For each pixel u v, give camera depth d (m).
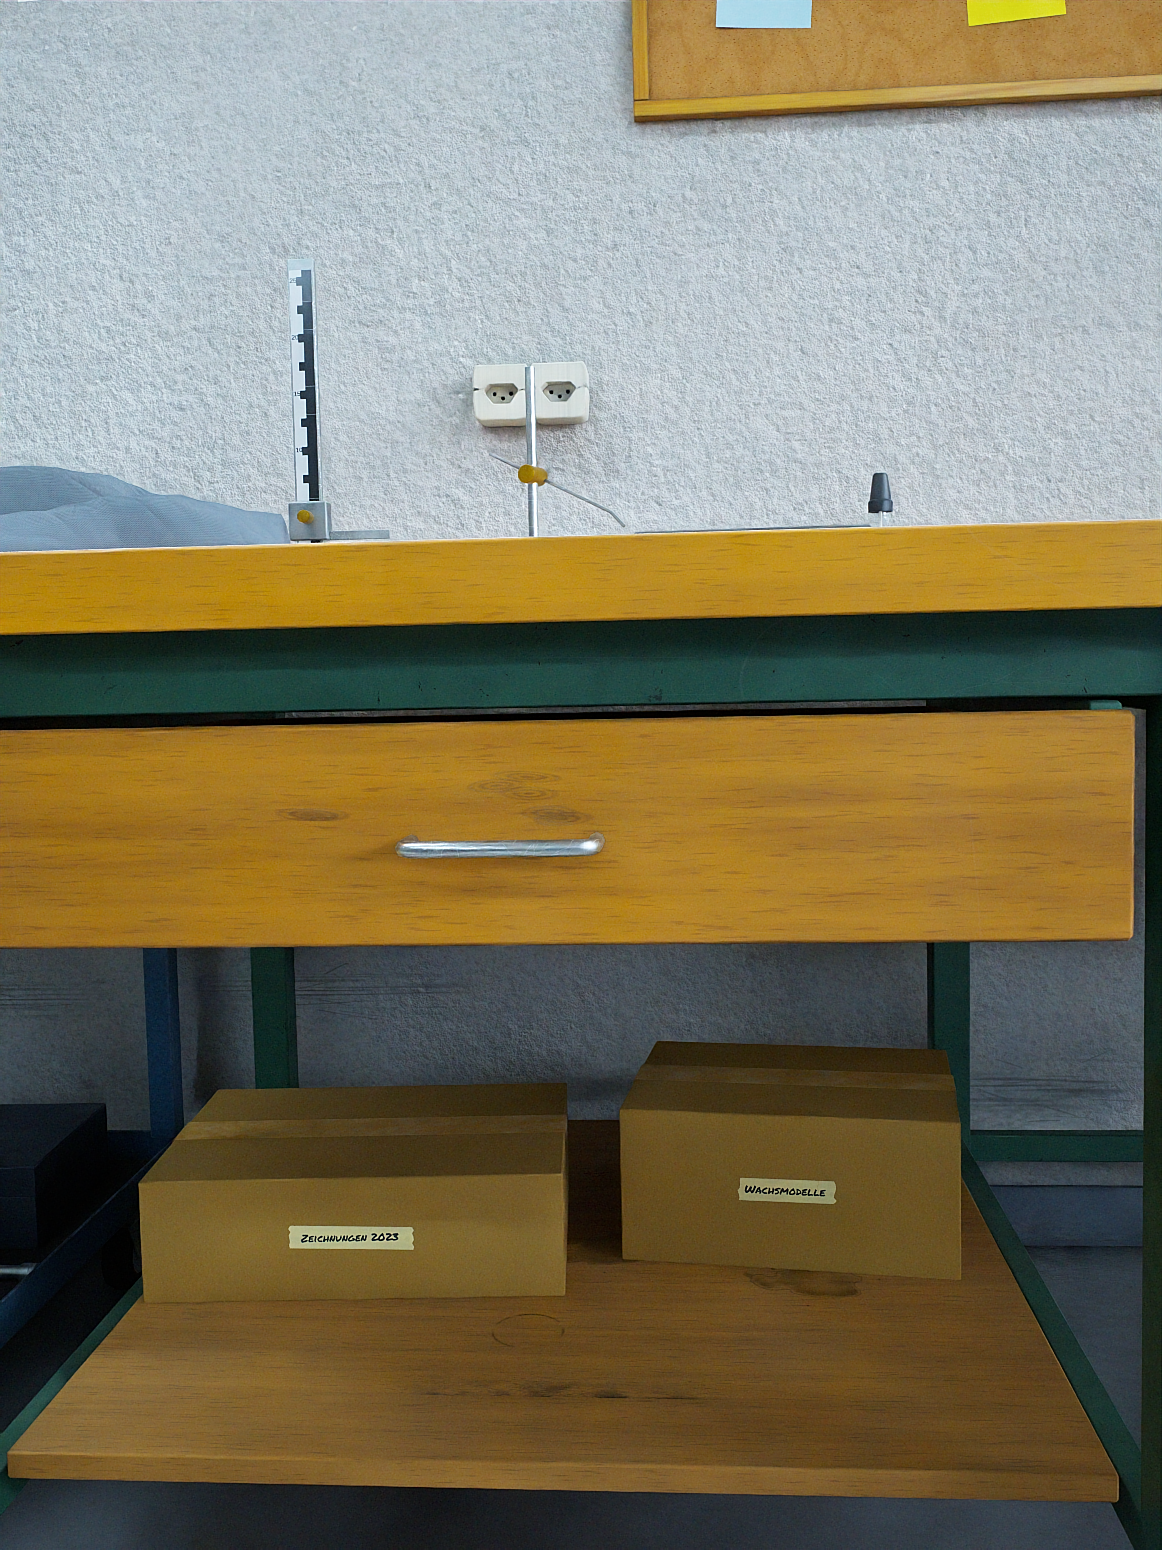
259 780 0.778
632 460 1.658
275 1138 1.240
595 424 1.658
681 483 1.656
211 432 1.693
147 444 1.699
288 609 0.749
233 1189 1.141
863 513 1.643
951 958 1.544
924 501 1.637
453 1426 0.955
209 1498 1.208
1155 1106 0.805
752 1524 1.155
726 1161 1.188
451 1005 1.722
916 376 1.628
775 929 0.763
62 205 1.686
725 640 0.793
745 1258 1.192
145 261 1.683
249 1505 1.197
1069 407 1.618
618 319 1.648
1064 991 1.666
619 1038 1.710
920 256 1.617
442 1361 1.044
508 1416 0.966
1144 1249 0.829
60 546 0.825
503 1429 0.950
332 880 0.779
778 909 0.762
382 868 0.776
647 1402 0.980
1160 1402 0.805
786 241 1.627
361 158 1.656
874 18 1.591
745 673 0.793
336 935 0.781
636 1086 1.266
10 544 0.809
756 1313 1.109
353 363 1.674
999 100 1.588
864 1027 1.687
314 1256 1.144
